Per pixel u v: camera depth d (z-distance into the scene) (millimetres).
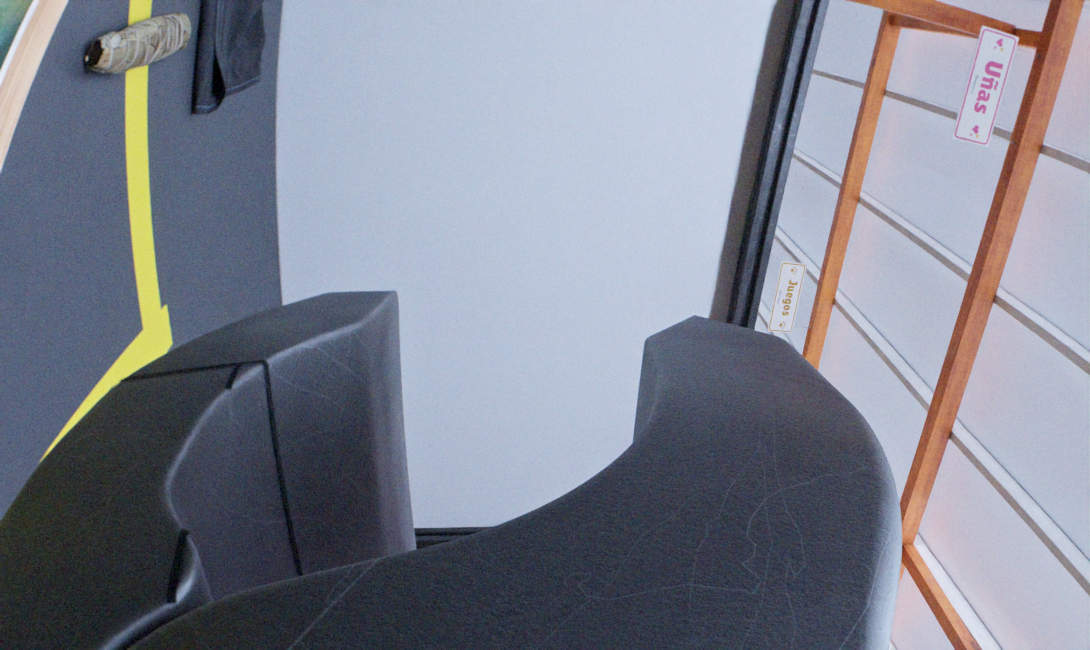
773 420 77
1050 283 3210
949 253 3867
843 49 5135
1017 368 3473
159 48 301
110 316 358
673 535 57
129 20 277
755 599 54
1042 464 3365
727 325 113
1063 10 2604
